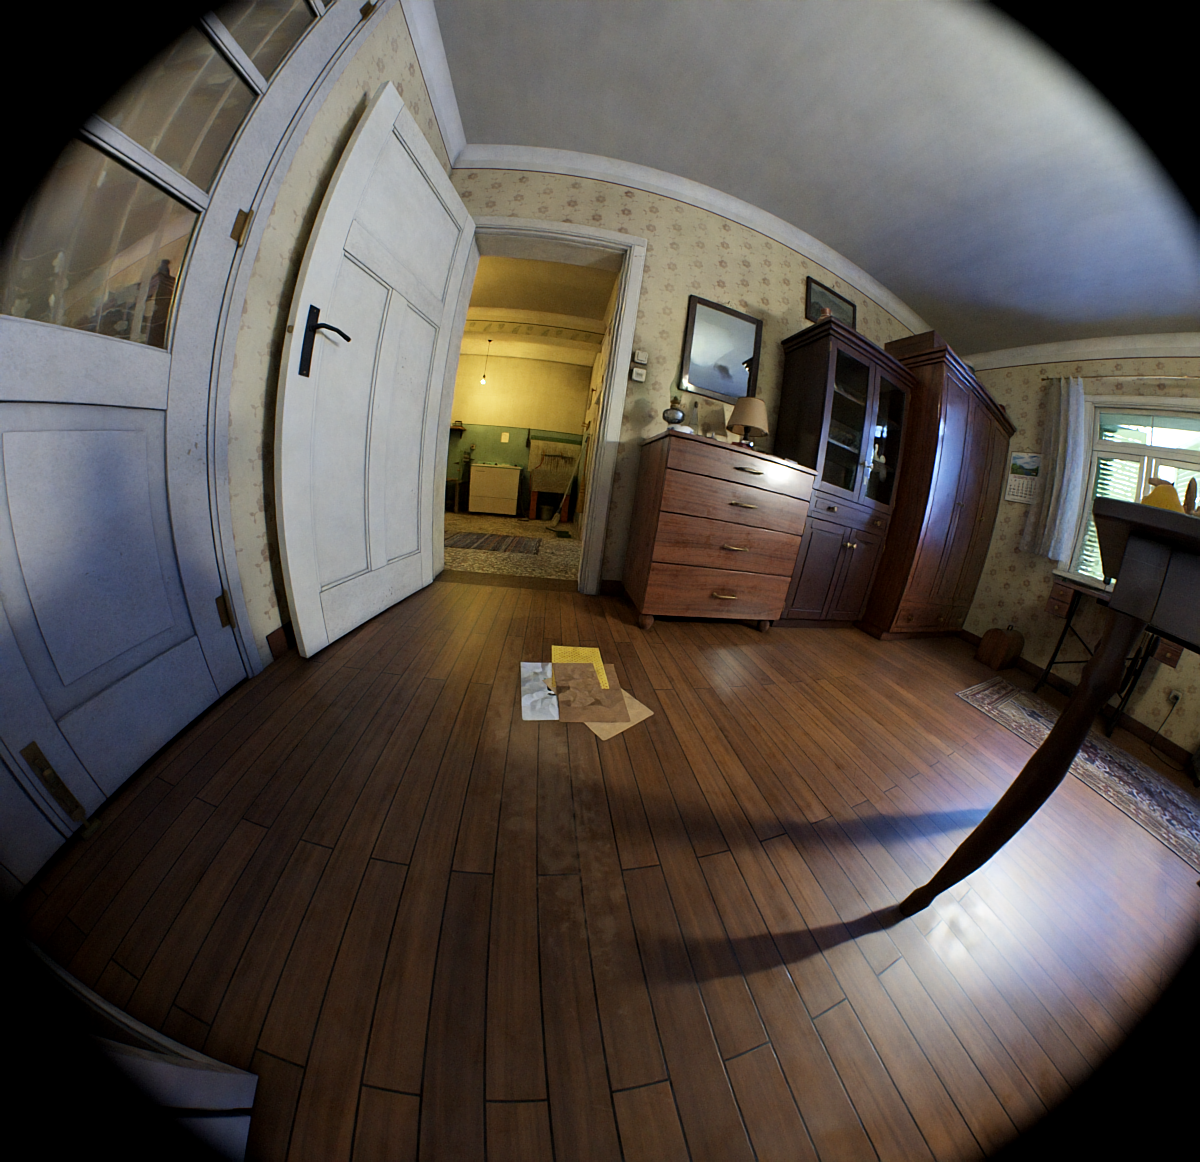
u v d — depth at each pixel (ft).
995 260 1.998
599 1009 0.690
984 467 4.517
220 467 1.516
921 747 2.353
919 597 5.150
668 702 3.109
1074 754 0.437
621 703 2.996
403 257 2.463
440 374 4.199
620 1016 0.662
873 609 5.695
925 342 3.931
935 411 3.999
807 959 0.827
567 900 1.208
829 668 4.125
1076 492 2.909
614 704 2.969
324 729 1.867
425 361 3.768
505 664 3.365
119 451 0.627
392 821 1.402
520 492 16.802
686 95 1.654
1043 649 3.759
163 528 1.089
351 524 3.139
